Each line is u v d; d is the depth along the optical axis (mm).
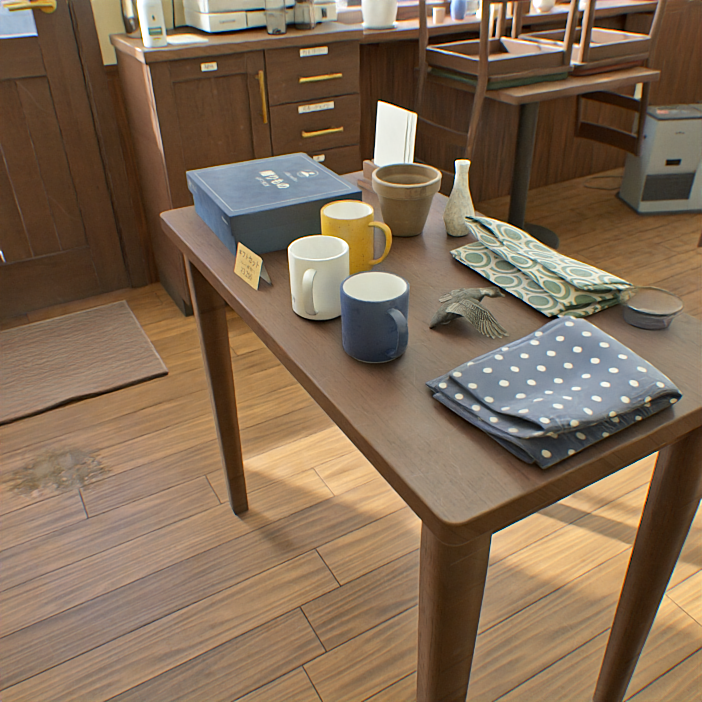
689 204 3159
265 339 905
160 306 2513
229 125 2130
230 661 1307
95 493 1699
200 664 1303
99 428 1916
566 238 2951
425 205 1104
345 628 1362
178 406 1994
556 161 3468
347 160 2391
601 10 2906
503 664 1289
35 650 1336
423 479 650
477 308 862
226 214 1043
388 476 680
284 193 1112
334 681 1268
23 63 2112
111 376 2112
